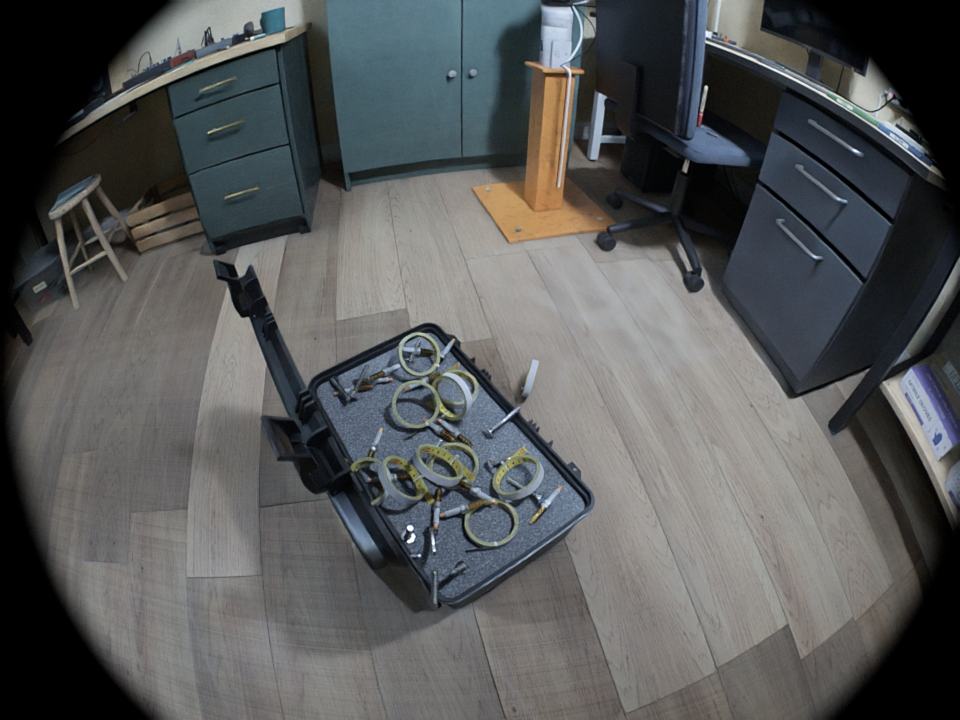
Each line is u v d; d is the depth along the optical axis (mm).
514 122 1555
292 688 556
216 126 993
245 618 631
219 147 1050
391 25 1135
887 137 462
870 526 730
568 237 1408
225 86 908
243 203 1228
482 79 1385
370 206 1534
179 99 867
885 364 707
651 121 1038
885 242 590
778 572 698
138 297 1227
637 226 1328
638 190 1686
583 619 673
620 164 1863
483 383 830
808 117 671
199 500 777
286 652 601
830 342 821
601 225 1447
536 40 1292
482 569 617
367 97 1332
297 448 346
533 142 1331
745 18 1207
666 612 672
